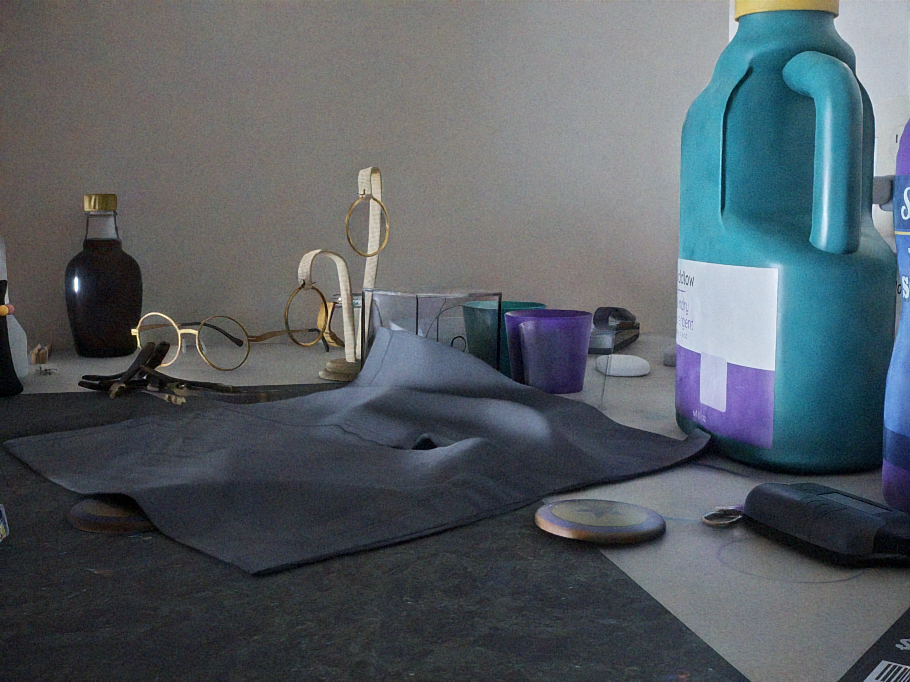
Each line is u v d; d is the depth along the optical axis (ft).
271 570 1.391
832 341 1.866
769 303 1.893
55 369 3.090
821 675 1.094
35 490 1.801
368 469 1.911
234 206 3.742
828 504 1.487
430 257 3.909
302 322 3.837
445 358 2.586
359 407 2.222
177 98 3.661
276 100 3.732
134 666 1.108
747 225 1.980
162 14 3.620
